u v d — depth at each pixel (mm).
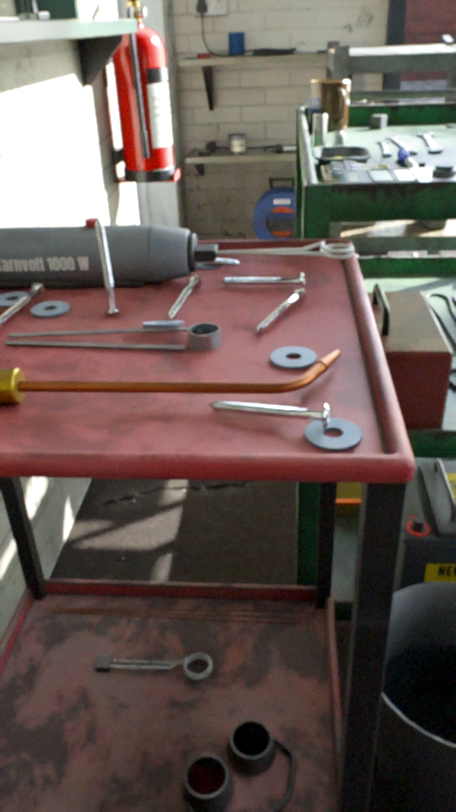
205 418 459
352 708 504
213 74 3023
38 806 802
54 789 819
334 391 485
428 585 1010
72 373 526
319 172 1029
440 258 1587
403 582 1104
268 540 1497
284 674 951
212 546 1487
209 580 1396
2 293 693
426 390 924
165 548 1487
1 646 981
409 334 947
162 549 1484
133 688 940
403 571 1093
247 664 968
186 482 1697
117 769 839
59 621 1051
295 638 1005
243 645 998
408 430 930
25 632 1035
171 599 1083
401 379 918
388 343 924
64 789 819
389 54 1509
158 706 914
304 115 1337
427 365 904
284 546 1478
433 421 948
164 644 1005
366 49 1716
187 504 1620
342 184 768
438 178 794
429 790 878
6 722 901
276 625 1028
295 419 453
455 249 1719
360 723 512
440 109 1425
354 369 514
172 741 868
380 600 445
